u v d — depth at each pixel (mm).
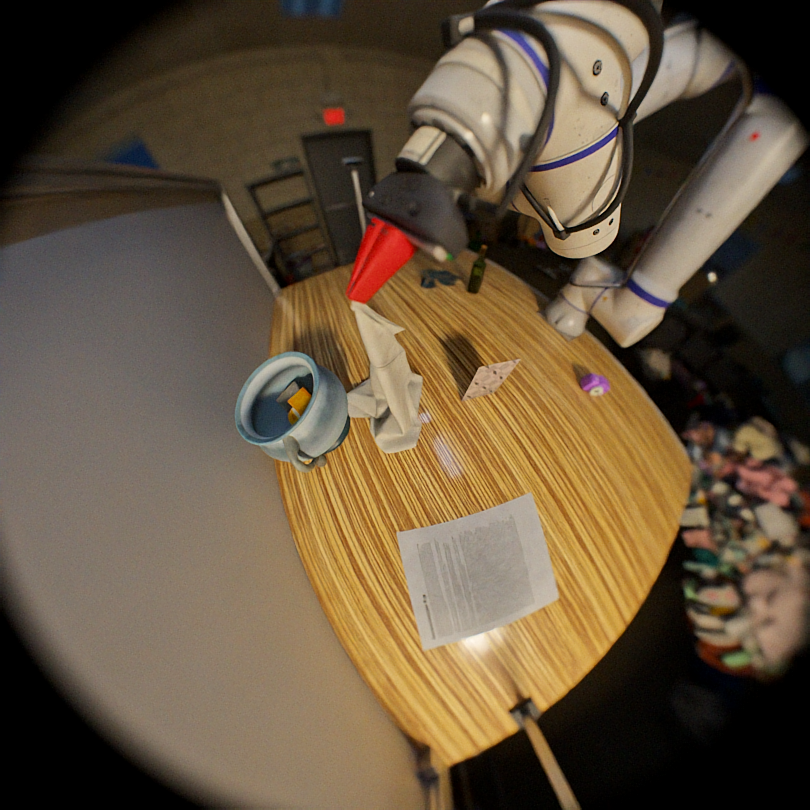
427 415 415
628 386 457
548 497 313
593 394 426
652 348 1129
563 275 2782
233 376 314
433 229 77
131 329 93
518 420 406
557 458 354
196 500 134
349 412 402
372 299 656
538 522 288
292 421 253
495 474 346
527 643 157
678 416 1178
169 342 157
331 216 2015
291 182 1283
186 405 173
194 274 220
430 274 720
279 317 635
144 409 103
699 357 790
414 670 143
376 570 254
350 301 655
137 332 102
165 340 150
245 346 395
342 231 2308
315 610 189
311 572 241
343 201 1896
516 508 308
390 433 338
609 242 114
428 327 564
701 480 290
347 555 266
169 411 140
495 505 315
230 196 1010
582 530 265
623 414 402
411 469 356
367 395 417
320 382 272
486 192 93
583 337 575
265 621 110
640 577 174
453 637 181
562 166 65
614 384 460
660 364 882
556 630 161
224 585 102
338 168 1449
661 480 284
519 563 250
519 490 326
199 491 145
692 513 266
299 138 884
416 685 124
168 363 152
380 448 355
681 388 919
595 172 57
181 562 76
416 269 797
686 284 1123
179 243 168
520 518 297
